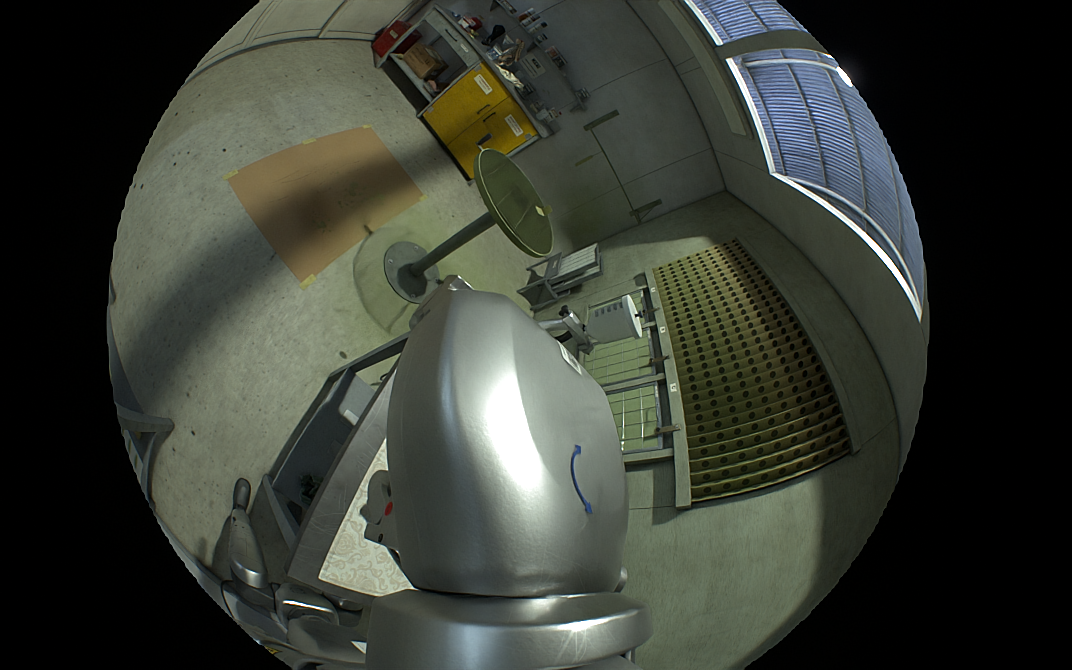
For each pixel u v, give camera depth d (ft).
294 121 3.498
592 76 6.491
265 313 2.887
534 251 3.832
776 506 1.910
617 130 7.530
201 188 1.937
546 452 0.165
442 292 0.361
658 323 5.316
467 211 7.768
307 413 3.057
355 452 1.206
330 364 3.575
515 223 3.614
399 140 6.076
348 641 0.497
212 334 2.133
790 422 2.460
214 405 1.944
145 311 1.087
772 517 1.849
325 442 2.420
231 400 2.182
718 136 5.821
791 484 1.943
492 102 6.322
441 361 0.179
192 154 1.575
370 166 5.104
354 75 4.993
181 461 1.189
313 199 3.842
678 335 5.031
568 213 10.018
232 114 2.160
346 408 2.766
